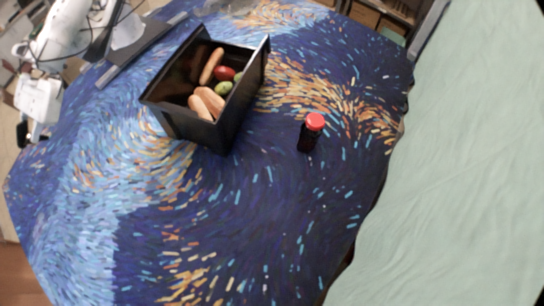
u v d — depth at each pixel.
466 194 0.191
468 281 0.119
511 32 0.147
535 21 0.088
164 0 2.546
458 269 0.146
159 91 0.491
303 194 0.551
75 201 0.512
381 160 0.594
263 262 0.481
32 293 0.729
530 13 0.094
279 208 0.536
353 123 0.642
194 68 0.610
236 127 0.586
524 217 0.087
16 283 0.646
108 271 0.440
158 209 0.524
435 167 0.322
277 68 0.725
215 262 0.477
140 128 0.621
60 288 0.386
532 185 0.087
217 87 0.635
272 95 0.675
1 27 1.404
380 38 0.850
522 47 0.125
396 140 1.631
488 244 0.123
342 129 0.632
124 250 0.470
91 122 0.630
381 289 0.266
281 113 0.648
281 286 0.456
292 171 0.576
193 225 0.512
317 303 1.142
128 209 0.518
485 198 0.153
